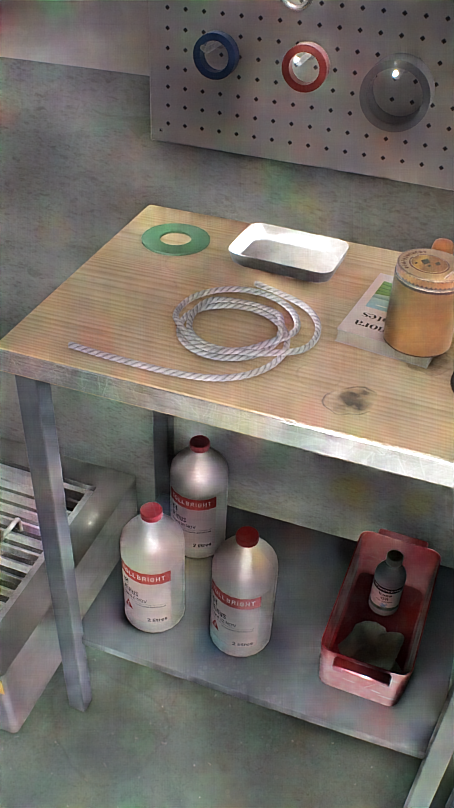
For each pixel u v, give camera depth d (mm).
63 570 1303
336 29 1114
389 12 1077
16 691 1475
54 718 1559
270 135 1239
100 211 1450
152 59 1232
